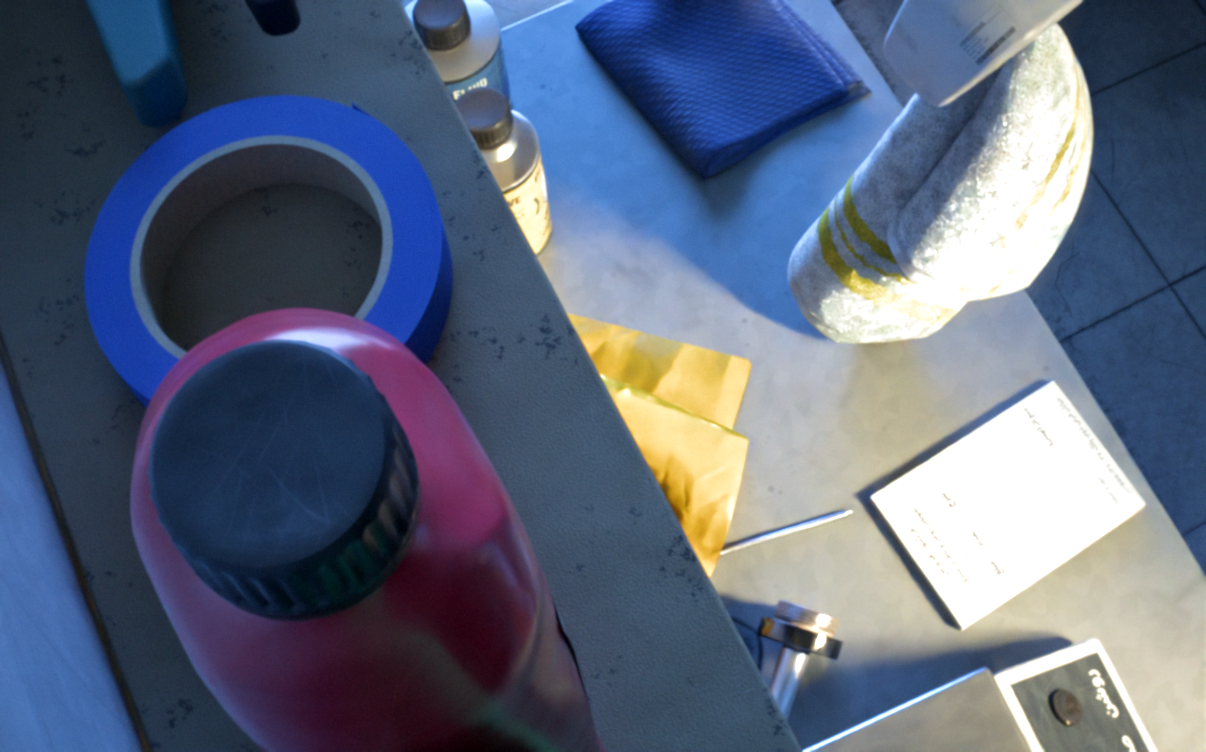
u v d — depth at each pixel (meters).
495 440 0.488
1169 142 2.090
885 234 0.937
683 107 1.110
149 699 0.459
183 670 0.462
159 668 0.462
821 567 0.996
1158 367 1.961
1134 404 1.943
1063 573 0.989
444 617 0.271
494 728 0.303
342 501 0.238
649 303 1.071
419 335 0.482
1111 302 1.999
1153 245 2.029
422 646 0.270
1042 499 1.001
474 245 0.515
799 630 0.929
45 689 0.386
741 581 0.994
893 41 0.690
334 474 0.240
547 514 0.479
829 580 0.993
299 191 0.525
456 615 0.273
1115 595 0.982
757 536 1.005
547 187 1.109
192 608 0.277
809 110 1.121
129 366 0.474
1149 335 1.979
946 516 0.998
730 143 1.098
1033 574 0.981
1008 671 0.893
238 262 0.515
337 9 0.554
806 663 0.947
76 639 0.442
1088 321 1.989
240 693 0.273
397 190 0.495
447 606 0.270
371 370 0.291
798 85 1.128
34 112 0.542
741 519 1.010
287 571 0.235
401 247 0.487
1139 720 0.928
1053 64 0.795
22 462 0.476
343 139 0.503
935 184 0.870
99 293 0.484
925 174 0.889
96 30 0.555
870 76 1.138
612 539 0.475
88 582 0.474
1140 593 0.982
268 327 0.303
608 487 0.481
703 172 1.101
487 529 0.280
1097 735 0.897
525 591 0.294
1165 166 2.075
